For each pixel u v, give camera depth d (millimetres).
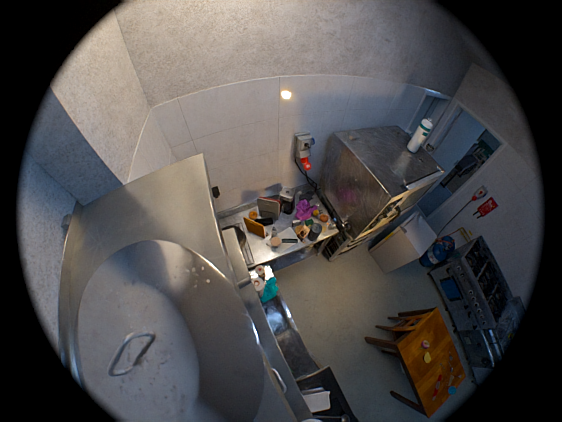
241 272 683
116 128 380
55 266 206
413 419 1065
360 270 2363
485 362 997
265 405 162
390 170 1136
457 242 2117
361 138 1322
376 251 2321
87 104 236
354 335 1887
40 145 166
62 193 272
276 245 1531
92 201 336
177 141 949
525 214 946
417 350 1136
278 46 704
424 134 1096
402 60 926
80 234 282
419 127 1103
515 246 1113
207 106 858
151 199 340
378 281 2267
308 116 1198
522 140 797
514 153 944
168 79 633
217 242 295
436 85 1230
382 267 2302
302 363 1117
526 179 868
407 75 1067
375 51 838
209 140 1054
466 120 1607
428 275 2264
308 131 1319
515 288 1076
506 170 1109
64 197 278
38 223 180
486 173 1406
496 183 1293
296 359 1136
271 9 515
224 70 726
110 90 333
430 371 986
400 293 2150
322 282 2282
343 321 1995
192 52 578
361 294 2179
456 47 799
